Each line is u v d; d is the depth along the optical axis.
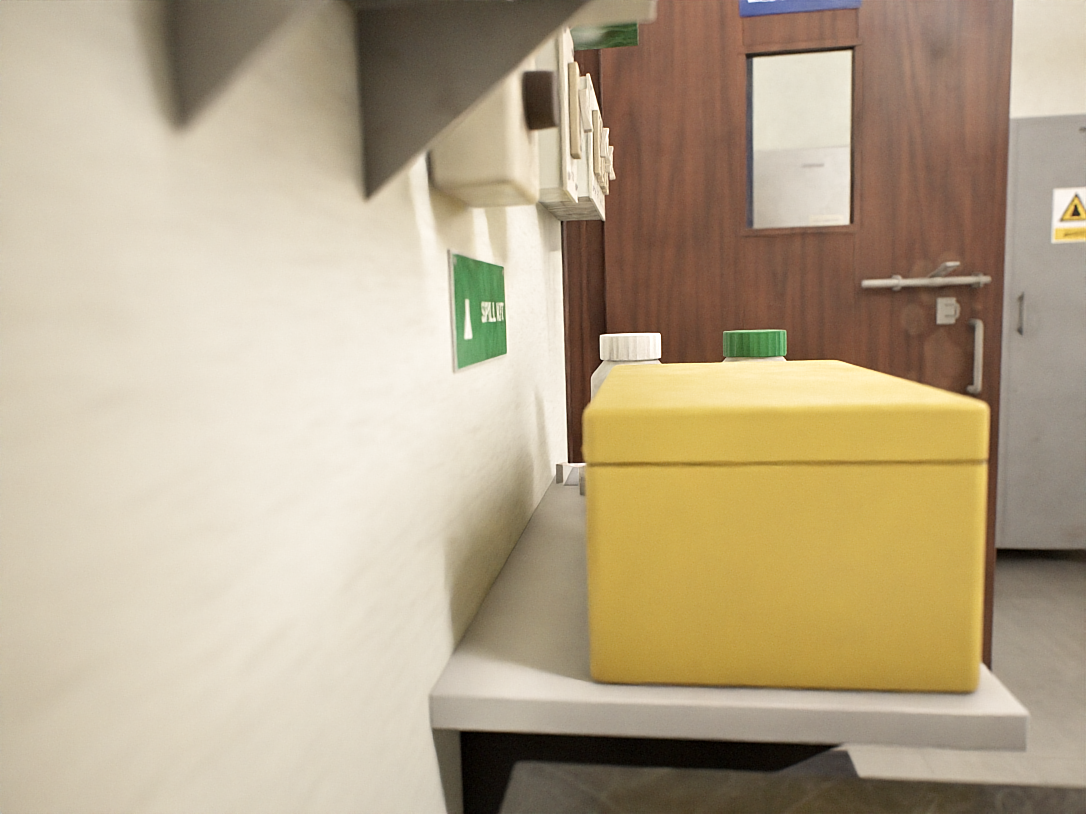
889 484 0.402
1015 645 2.611
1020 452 3.237
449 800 0.472
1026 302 3.167
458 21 0.332
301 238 0.284
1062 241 3.123
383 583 0.364
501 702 0.427
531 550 0.685
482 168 0.439
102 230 0.181
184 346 0.212
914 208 1.924
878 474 0.402
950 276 1.931
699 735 0.415
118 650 0.184
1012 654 2.547
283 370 0.269
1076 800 0.356
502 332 0.651
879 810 0.353
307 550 0.285
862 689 0.417
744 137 1.955
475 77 0.334
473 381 0.554
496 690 0.434
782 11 1.911
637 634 0.428
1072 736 2.064
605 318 2.099
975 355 1.901
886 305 1.959
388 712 0.368
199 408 0.219
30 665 0.158
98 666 0.178
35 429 0.161
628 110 1.988
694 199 1.992
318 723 0.292
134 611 0.190
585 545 0.695
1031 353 3.187
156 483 0.199
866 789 0.369
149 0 0.200
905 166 1.916
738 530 0.415
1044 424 3.213
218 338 0.229
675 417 0.412
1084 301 3.139
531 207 0.839
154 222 0.200
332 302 0.311
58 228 0.168
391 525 0.376
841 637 0.414
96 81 0.180
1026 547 3.279
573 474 0.994
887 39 1.888
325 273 0.305
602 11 0.348
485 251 0.601
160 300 0.202
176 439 0.208
